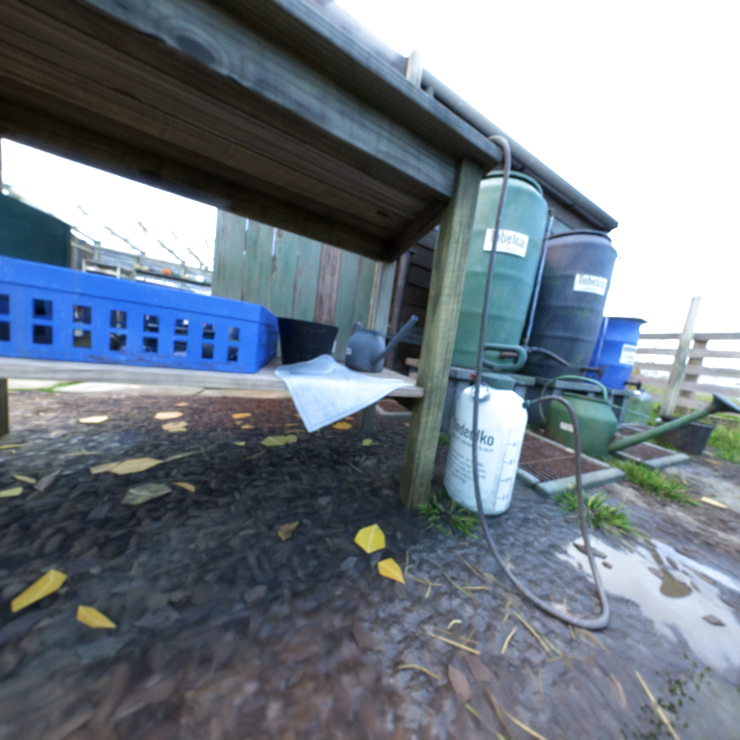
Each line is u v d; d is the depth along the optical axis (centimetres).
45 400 78.4
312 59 32.1
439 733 21.4
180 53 27.4
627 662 28.8
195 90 38.9
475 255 103.9
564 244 136.0
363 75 33.1
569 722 23.1
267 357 49.9
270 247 126.6
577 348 138.4
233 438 71.5
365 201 62.3
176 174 57.9
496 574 38.4
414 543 42.2
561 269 136.9
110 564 31.5
